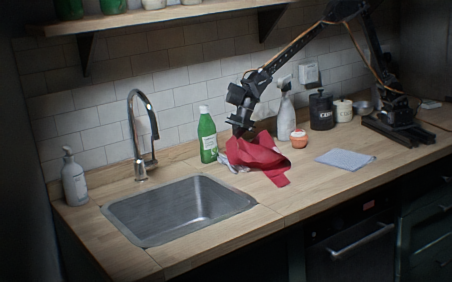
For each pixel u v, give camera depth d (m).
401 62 2.507
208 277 1.381
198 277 1.360
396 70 2.585
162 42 1.799
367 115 2.167
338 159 1.815
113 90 1.736
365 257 1.807
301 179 1.687
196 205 1.838
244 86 1.814
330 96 2.108
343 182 1.635
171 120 1.896
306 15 2.154
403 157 1.789
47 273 1.765
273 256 1.520
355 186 1.607
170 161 1.927
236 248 1.376
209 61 1.930
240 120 1.803
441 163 1.917
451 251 2.123
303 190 1.604
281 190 1.619
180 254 1.305
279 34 2.094
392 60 2.548
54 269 1.776
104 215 1.560
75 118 1.683
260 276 1.508
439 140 1.917
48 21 1.522
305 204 1.511
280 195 1.585
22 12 1.521
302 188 1.619
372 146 1.920
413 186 1.860
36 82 1.584
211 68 1.943
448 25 2.243
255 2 1.708
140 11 1.582
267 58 2.088
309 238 1.602
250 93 1.792
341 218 1.671
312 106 2.128
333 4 1.778
